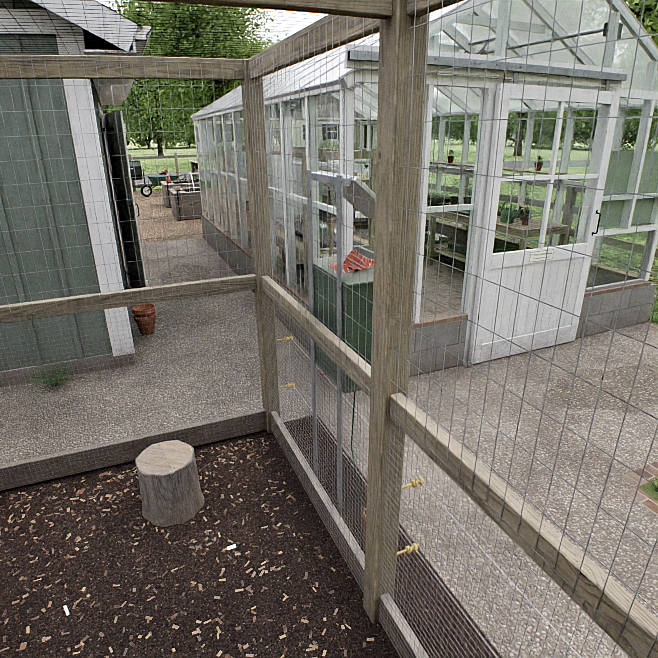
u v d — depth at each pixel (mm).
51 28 2923
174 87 29177
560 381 3606
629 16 3385
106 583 1987
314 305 2142
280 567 2073
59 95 3095
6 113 3012
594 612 820
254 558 2118
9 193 3177
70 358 3722
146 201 13837
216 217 7448
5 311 2202
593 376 3673
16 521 2308
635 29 3448
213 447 2886
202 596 1936
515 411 3227
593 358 3968
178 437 2797
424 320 3610
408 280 1310
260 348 2826
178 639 1760
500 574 2020
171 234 9106
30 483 2537
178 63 2127
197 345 4287
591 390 3472
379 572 1712
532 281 3829
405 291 1319
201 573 2042
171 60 2115
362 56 2658
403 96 1119
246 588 1969
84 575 2022
